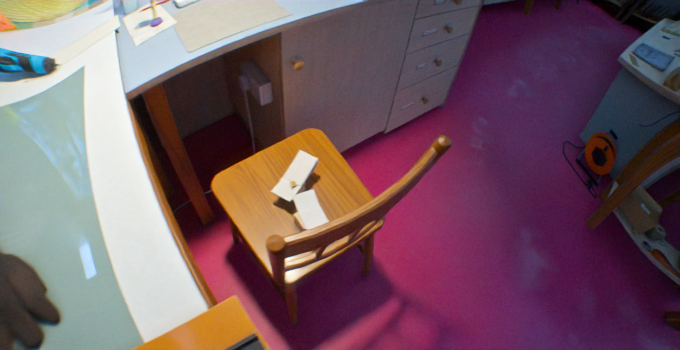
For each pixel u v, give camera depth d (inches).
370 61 47.65
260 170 41.05
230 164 62.39
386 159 65.91
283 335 46.76
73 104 23.66
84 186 19.24
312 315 48.91
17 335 12.75
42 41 30.10
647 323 47.95
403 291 52.04
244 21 32.15
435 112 74.29
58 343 13.06
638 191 50.71
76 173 19.71
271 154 42.47
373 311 49.96
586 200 64.92
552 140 74.05
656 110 51.37
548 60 96.02
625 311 49.26
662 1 149.30
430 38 52.13
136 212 18.79
